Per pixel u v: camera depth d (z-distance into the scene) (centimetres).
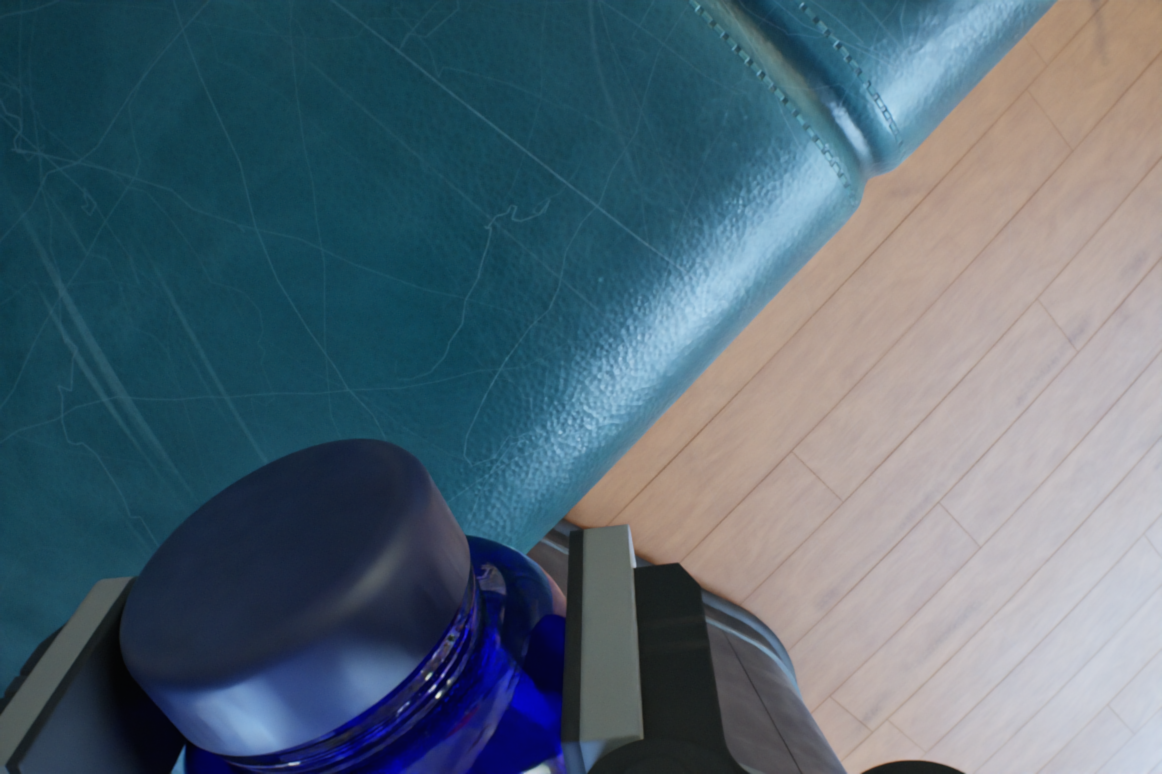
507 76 25.8
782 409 84.7
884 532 89.5
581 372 28.5
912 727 96.5
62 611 28.1
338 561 9.5
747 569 88.5
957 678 95.6
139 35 24.1
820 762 66.6
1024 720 98.8
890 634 92.8
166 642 9.5
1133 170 83.4
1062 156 82.1
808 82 27.4
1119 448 91.1
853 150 29.0
